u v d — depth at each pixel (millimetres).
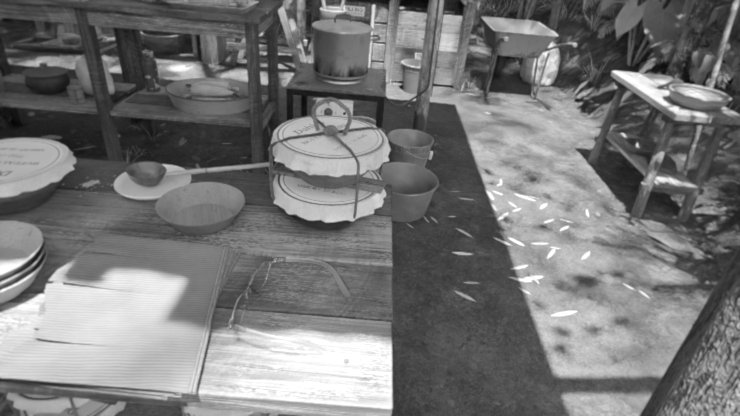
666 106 2204
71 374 500
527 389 1459
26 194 738
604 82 3963
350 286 682
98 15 2073
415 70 3764
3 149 800
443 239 2122
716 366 332
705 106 2139
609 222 2364
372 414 526
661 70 3599
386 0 4350
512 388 1457
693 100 2143
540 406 1410
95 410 885
